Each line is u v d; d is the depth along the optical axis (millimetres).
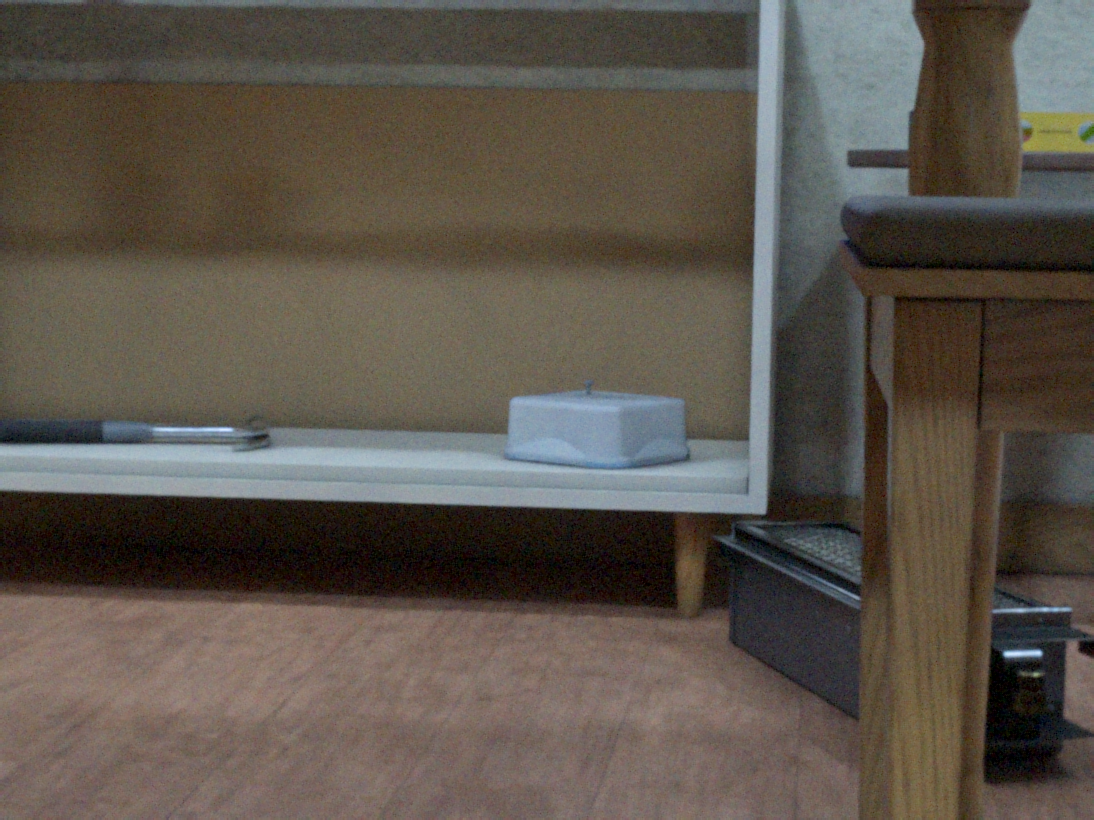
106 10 3123
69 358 3153
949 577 1151
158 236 3132
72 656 2455
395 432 3052
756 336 2646
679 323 3070
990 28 1584
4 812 1872
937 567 1151
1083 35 3001
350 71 3098
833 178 3048
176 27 3115
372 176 3100
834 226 3053
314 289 3115
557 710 2251
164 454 2789
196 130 3119
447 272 3097
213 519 3145
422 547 3120
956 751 1158
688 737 2155
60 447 2838
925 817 1162
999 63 1592
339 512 3128
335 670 2410
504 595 2840
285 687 2329
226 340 3131
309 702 2267
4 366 3162
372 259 3105
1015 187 1605
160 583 2880
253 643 2536
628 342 3078
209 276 3128
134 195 3132
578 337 3084
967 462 1145
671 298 3070
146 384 3145
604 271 3076
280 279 3119
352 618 2682
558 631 2629
